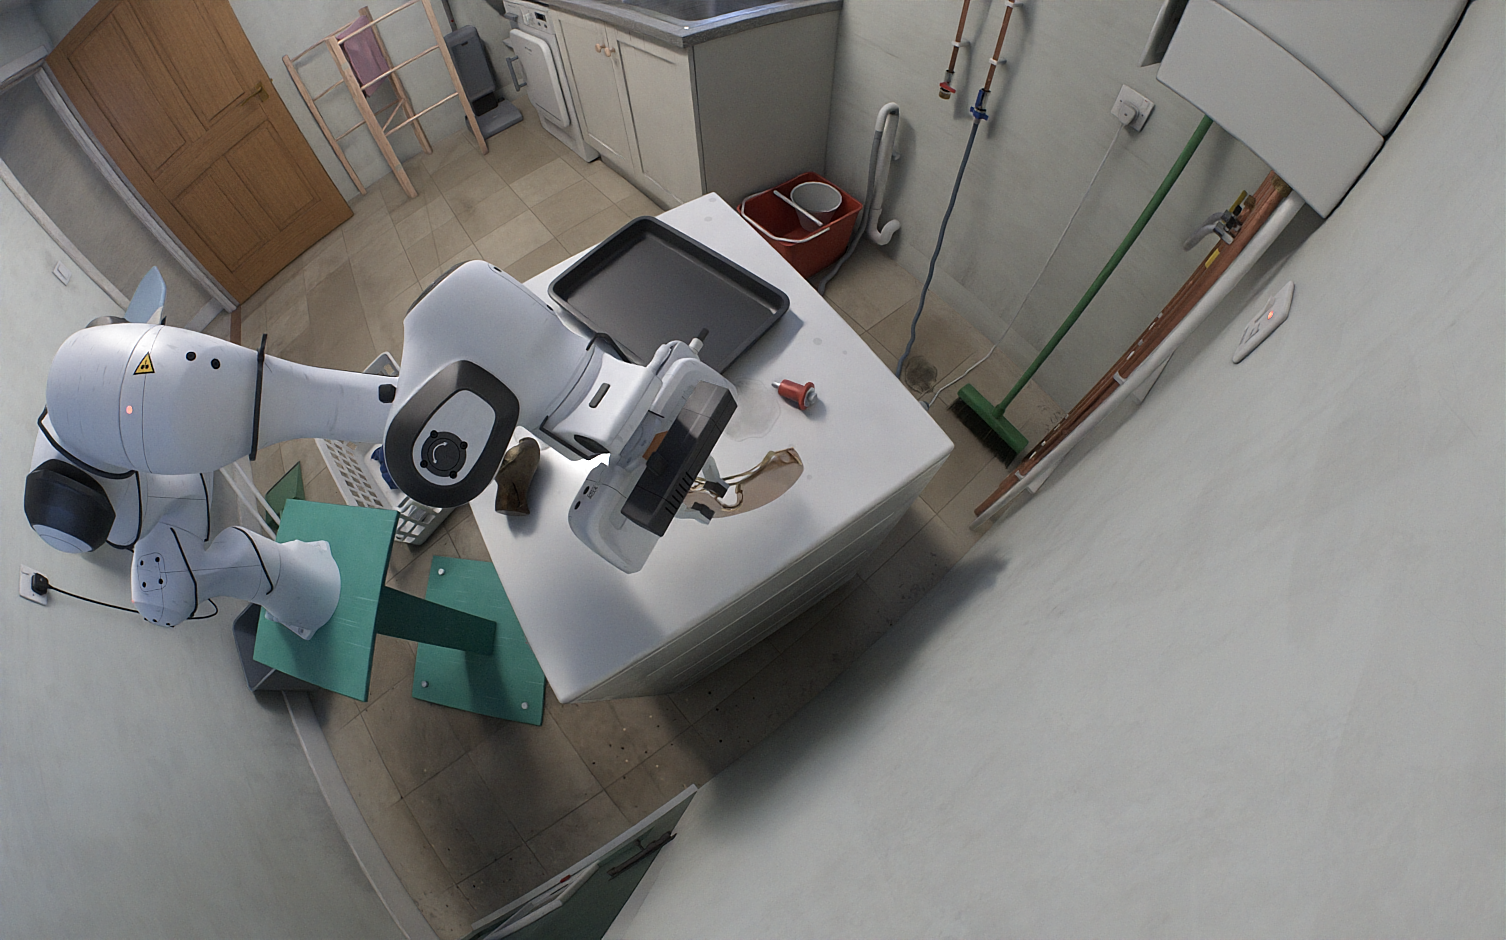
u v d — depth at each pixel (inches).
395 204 86.31
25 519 13.51
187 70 34.85
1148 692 6.57
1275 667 4.12
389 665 50.30
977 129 47.32
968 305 67.40
